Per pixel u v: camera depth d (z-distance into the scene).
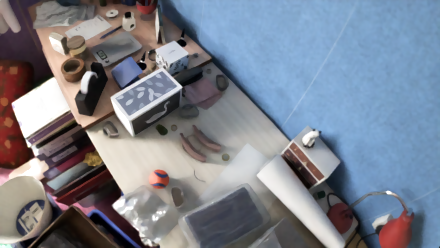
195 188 0.845
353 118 0.641
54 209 1.178
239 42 0.945
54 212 1.171
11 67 1.469
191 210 0.803
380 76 0.502
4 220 1.037
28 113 1.118
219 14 0.954
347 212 0.747
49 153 1.273
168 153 0.913
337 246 0.652
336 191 0.830
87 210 1.475
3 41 1.460
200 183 0.854
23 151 1.549
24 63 1.522
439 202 0.402
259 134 0.958
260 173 0.794
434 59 0.339
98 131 0.954
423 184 0.455
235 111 1.012
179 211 0.801
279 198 0.775
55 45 1.111
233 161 0.898
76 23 1.265
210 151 0.919
